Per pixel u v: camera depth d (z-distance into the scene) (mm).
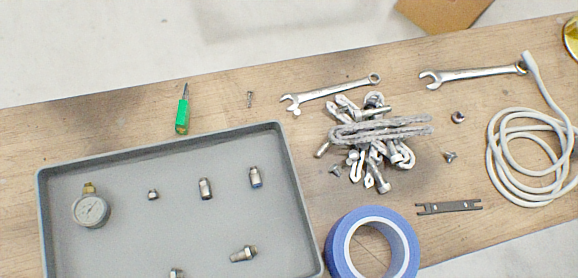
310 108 617
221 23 1670
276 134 589
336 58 654
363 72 653
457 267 558
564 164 638
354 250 555
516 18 1925
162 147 540
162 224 525
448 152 628
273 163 575
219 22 1671
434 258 568
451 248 576
